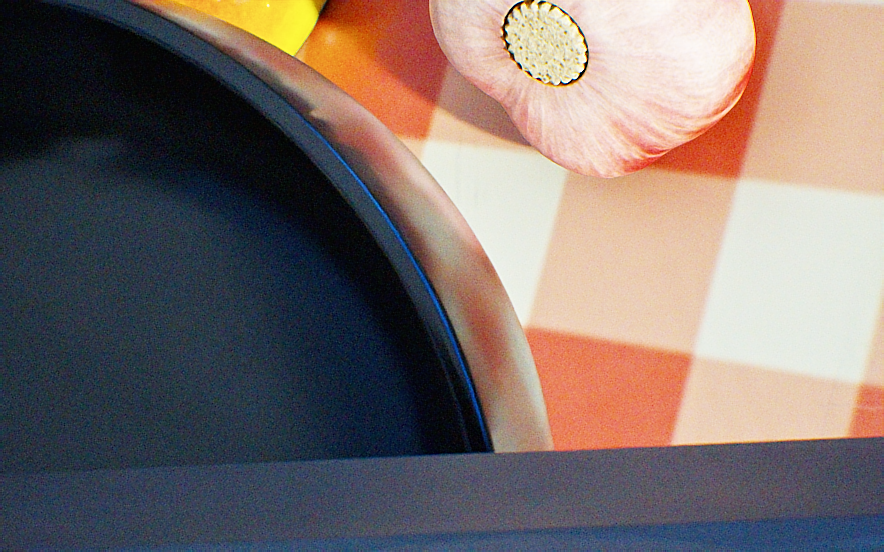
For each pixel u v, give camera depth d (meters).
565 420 0.391
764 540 0.158
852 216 0.375
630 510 0.162
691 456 0.176
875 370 0.366
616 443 0.385
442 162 0.420
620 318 0.392
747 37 0.372
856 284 0.372
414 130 0.425
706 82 0.367
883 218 0.373
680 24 0.363
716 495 0.165
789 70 0.389
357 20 0.440
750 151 0.388
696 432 0.378
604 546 0.099
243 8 0.428
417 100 0.427
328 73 0.440
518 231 0.407
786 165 0.384
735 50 0.369
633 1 0.362
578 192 0.403
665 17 0.363
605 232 0.398
